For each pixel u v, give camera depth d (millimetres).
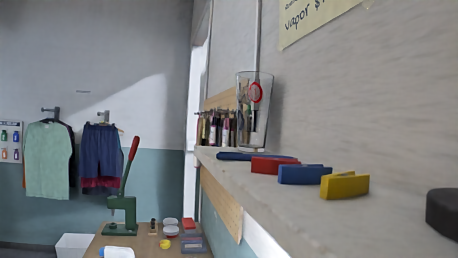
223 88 953
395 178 215
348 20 291
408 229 111
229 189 240
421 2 186
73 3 2122
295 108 423
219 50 1066
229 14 925
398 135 215
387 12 228
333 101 322
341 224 123
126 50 2340
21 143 1967
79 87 2185
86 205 2227
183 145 2573
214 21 1232
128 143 2375
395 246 93
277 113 491
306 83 391
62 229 2134
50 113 2085
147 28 2406
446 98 165
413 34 197
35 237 2028
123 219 2363
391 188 208
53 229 2100
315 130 361
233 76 822
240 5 783
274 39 517
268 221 150
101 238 974
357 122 275
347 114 293
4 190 1914
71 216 2170
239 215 638
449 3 158
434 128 176
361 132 267
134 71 2377
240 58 755
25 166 1830
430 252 84
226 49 940
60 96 2118
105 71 2273
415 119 196
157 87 2464
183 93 2560
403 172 206
